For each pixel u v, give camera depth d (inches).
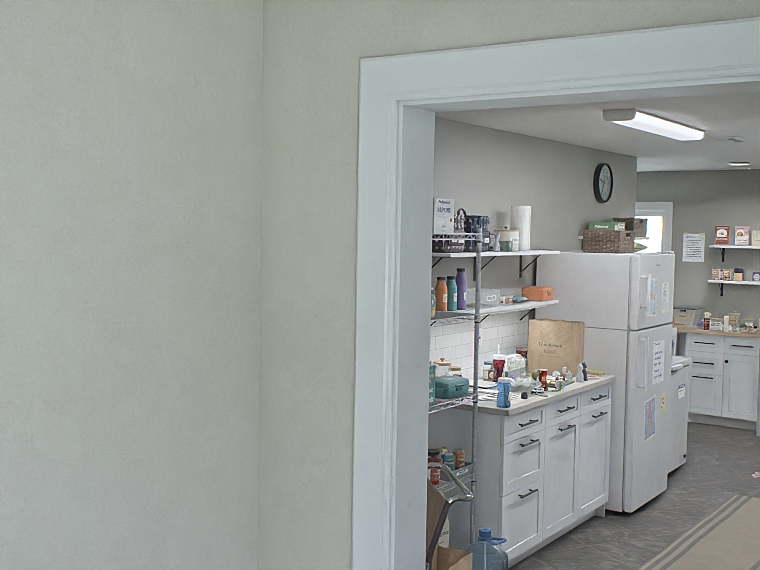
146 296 71.49
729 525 236.84
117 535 70.32
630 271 238.57
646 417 246.31
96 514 68.65
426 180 76.33
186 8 73.47
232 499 80.27
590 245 247.44
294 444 80.34
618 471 241.72
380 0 73.86
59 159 64.67
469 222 212.17
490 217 233.55
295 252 79.55
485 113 202.50
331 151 77.05
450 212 189.25
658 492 257.01
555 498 215.60
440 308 203.05
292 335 80.05
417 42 72.11
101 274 67.98
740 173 368.70
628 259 238.26
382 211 73.85
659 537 226.85
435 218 185.64
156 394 72.77
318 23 77.33
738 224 369.77
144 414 71.88
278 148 80.18
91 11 66.28
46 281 64.27
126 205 69.54
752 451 318.15
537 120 213.87
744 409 351.45
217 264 77.49
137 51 69.74
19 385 62.96
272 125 80.46
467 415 197.07
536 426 204.88
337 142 76.68
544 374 214.33
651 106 186.79
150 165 71.22
